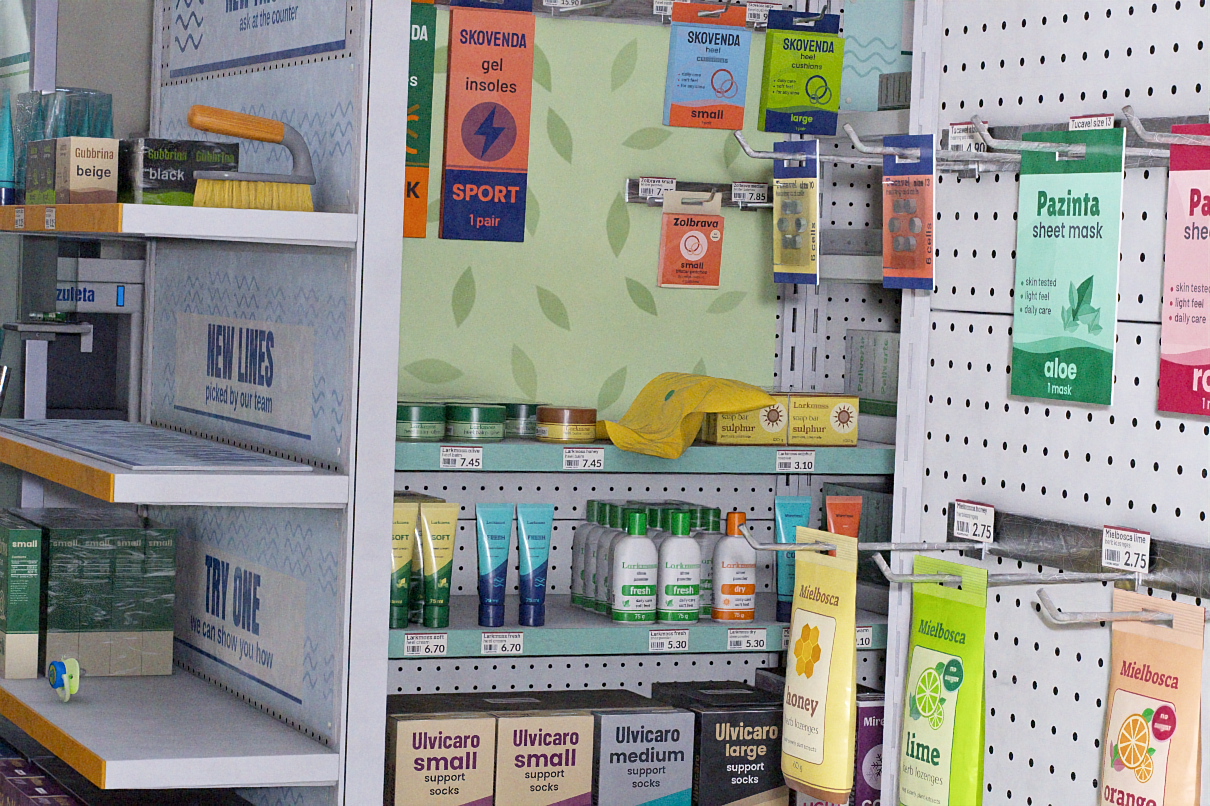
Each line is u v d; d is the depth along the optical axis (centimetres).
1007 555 190.2
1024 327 167.8
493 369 366.2
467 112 350.7
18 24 521.1
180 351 381.1
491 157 352.4
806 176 188.9
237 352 356.9
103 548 365.6
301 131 334.5
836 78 367.6
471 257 364.2
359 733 317.5
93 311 592.9
